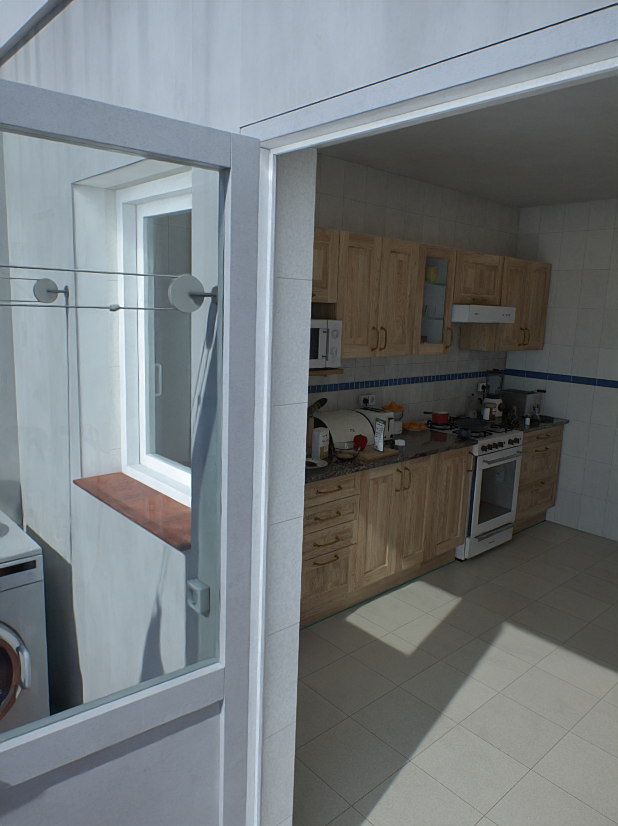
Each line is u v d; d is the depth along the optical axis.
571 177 3.841
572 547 4.525
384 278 3.514
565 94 2.403
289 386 1.442
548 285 4.861
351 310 3.372
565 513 4.977
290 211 1.361
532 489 4.693
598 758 2.373
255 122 1.200
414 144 3.212
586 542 4.636
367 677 2.838
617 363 4.561
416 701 2.677
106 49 1.647
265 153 1.244
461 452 3.914
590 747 2.432
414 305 3.741
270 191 1.257
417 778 2.237
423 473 3.663
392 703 2.657
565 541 4.640
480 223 4.670
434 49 0.877
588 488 4.815
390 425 3.782
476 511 4.078
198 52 1.323
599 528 4.779
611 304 4.554
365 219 3.811
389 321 3.609
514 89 0.842
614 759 2.371
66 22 1.826
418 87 0.906
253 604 1.420
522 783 2.232
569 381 4.848
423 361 4.441
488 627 3.329
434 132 2.982
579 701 2.720
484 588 3.798
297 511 1.527
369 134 1.254
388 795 2.154
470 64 0.839
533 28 0.766
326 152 3.448
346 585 3.331
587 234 4.638
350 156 3.519
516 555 4.336
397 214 4.007
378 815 2.068
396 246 3.542
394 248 3.532
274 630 1.538
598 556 4.374
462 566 4.114
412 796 2.154
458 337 4.697
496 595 3.710
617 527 4.674
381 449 3.436
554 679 2.877
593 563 4.246
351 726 2.502
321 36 1.043
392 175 3.915
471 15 0.829
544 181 3.986
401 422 4.036
